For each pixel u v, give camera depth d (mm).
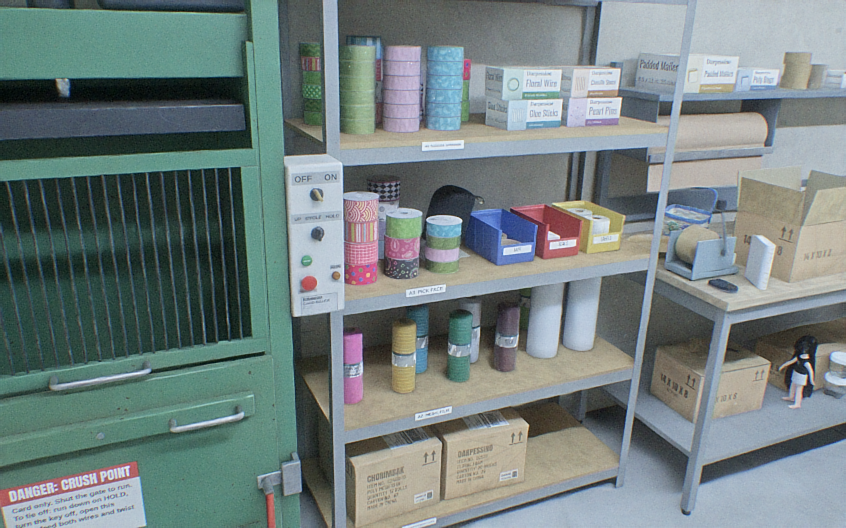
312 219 1711
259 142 1616
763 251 2371
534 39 2532
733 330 3552
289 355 1834
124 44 1475
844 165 3478
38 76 1430
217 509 1866
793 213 2400
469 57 2450
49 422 1603
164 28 1495
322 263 1762
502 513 2610
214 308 1711
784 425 2794
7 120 1419
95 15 1435
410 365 2301
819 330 3429
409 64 1968
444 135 1998
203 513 1852
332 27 1713
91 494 1704
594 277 2560
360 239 2014
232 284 2193
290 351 1831
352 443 2379
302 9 2166
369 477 2302
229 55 1567
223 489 1853
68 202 1985
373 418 2184
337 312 1986
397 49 1950
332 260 1771
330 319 1985
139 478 1742
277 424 1889
